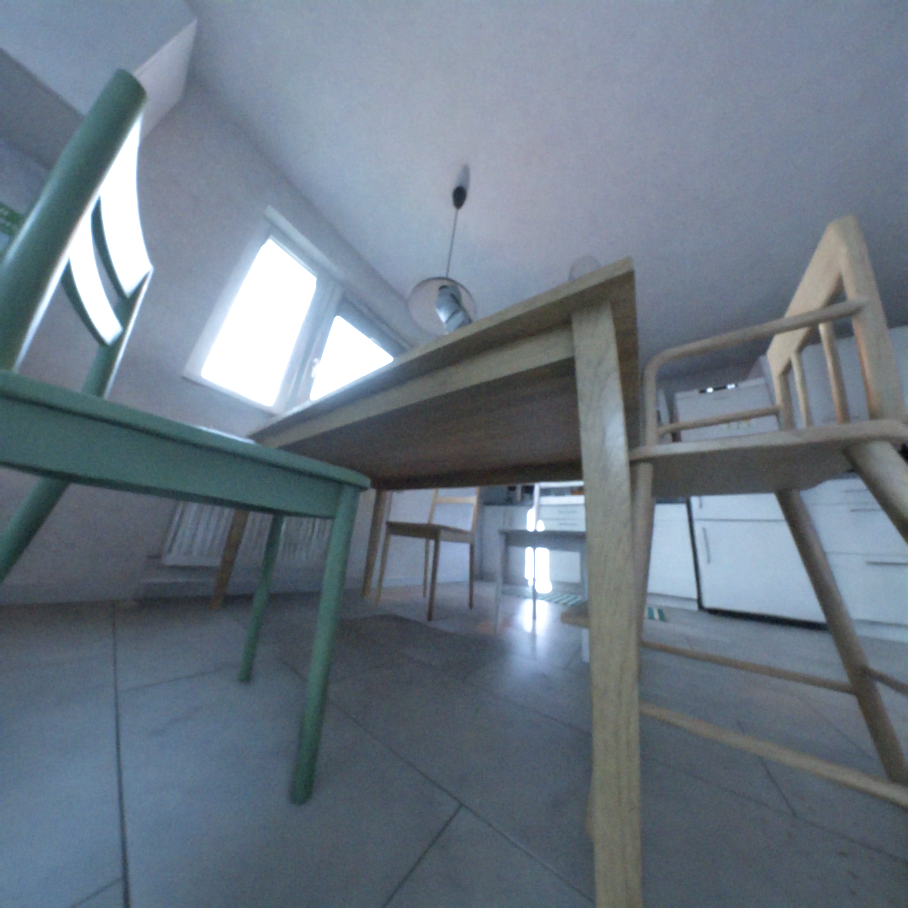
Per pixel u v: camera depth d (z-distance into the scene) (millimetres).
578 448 895
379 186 1550
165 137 1076
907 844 300
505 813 323
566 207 1560
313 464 369
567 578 2484
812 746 481
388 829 290
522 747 447
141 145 1013
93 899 198
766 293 1883
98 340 427
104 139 249
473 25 986
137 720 393
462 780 369
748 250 1636
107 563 879
